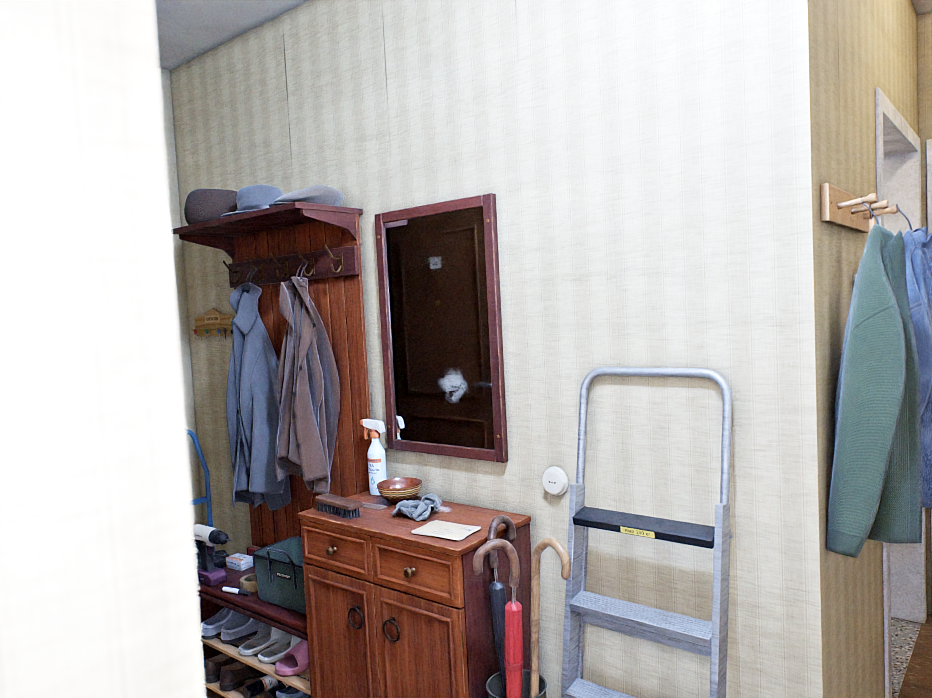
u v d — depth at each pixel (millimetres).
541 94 1959
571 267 1940
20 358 338
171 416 397
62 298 352
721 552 1616
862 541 1590
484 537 1894
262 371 2700
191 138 3103
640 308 1821
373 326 2459
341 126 2484
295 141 2651
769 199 1601
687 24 1688
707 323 1713
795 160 1560
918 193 2919
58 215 351
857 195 1950
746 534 1692
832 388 1700
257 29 2745
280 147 2711
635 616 1731
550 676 2092
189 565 405
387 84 2327
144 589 384
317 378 2484
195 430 3268
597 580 1965
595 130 1863
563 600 2042
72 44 356
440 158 2208
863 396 1585
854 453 1593
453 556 1824
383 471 2386
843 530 1607
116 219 373
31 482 341
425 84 2223
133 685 379
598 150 1862
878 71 2222
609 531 1929
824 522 1631
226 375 3071
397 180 2332
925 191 3003
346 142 2474
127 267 378
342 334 2518
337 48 2466
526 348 2056
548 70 1939
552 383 2009
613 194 1844
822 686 1611
